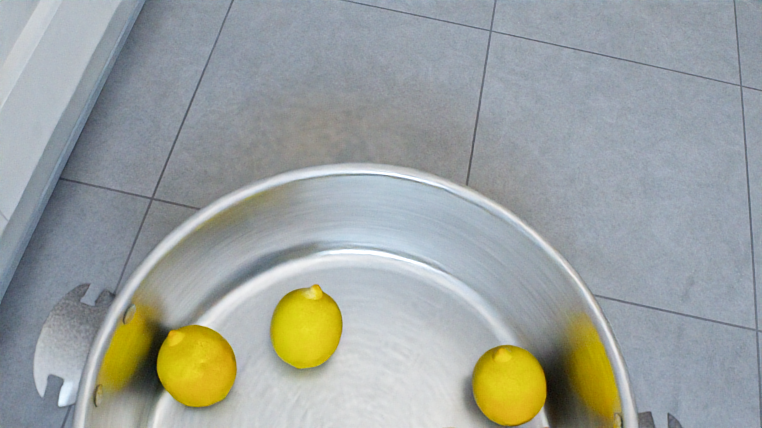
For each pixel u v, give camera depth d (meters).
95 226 0.652
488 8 0.818
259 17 0.785
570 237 0.685
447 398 0.599
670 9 0.841
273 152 0.704
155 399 0.577
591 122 0.752
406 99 0.747
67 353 0.450
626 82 0.782
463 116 0.743
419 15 0.804
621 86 0.779
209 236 0.529
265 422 0.578
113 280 0.629
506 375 0.545
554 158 0.727
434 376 0.607
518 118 0.747
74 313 0.460
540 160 0.724
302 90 0.742
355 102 0.740
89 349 0.459
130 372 0.517
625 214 0.702
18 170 0.482
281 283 0.636
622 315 0.651
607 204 0.706
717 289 0.671
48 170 0.655
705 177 0.731
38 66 0.479
